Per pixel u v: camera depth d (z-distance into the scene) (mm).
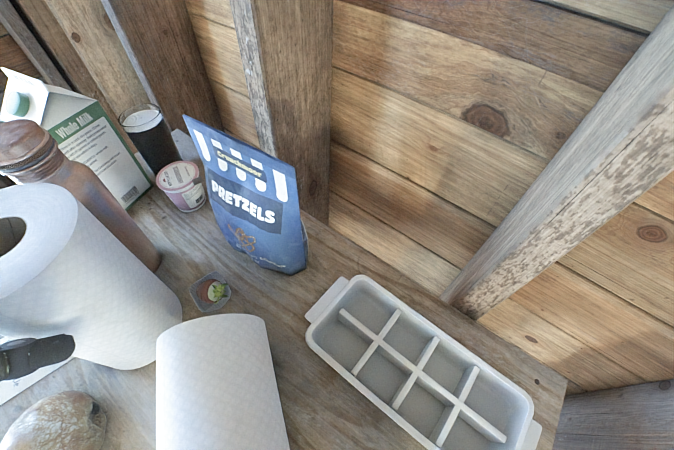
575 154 261
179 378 254
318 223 516
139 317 305
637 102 181
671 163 172
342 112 526
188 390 247
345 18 398
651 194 308
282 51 364
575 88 292
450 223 544
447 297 571
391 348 364
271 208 348
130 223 371
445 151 449
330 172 670
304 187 605
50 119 351
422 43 359
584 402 601
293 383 364
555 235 260
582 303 470
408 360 357
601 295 436
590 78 278
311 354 387
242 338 292
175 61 625
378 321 417
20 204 225
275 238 373
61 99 360
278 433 263
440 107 404
